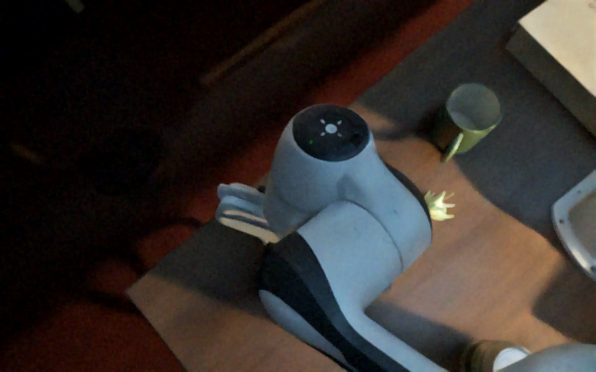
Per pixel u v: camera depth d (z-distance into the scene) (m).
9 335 1.366
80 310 1.390
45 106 1.586
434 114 0.782
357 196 0.425
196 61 1.646
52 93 1.601
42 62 1.637
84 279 1.417
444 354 0.670
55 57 1.643
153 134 1.561
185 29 1.684
